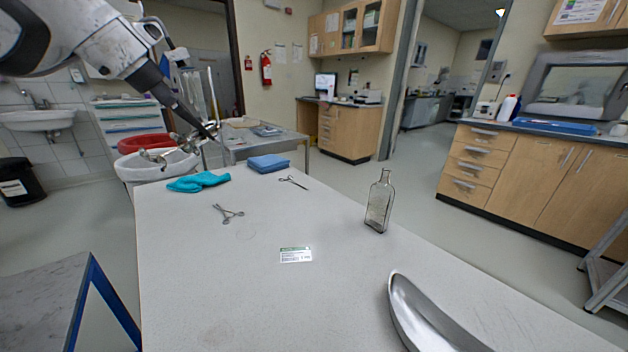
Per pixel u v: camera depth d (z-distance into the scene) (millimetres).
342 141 3198
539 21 1775
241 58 3031
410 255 576
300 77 3745
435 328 402
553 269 1490
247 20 2900
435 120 6534
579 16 1437
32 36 249
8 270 1344
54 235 1651
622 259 1411
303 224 686
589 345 383
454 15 5256
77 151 2325
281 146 1438
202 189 880
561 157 1511
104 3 284
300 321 409
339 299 453
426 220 1989
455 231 1851
